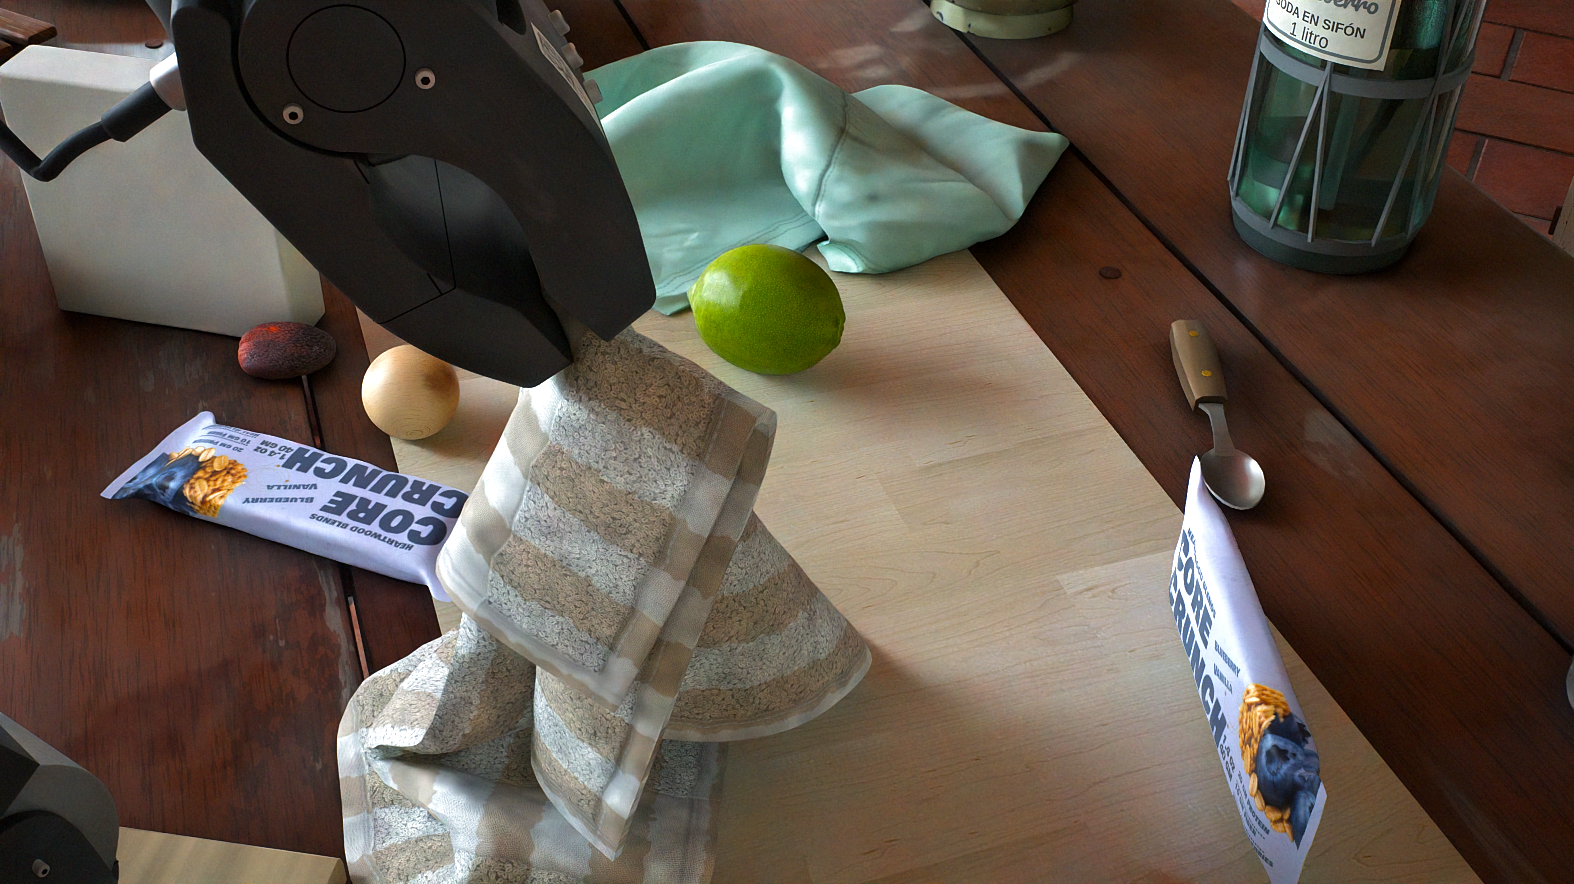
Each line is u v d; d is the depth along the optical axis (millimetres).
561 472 435
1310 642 629
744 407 417
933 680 607
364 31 341
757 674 533
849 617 632
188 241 742
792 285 718
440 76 351
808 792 565
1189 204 886
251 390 739
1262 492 686
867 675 609
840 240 811
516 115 361
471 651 510
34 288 800
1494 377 768
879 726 589
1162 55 1030
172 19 330
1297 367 770
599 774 497
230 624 624
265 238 731
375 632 622
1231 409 744
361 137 355
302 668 608
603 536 440
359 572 647
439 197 418
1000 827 555
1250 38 1053
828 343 730
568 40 1027
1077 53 1030
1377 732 594
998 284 821
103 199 738
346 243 368
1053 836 553
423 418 694
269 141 350
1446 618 641
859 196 818
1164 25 1065
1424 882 541
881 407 737
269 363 737
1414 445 726
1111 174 910
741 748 580
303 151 353
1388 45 753
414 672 572
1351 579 658
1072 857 546
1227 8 1088
